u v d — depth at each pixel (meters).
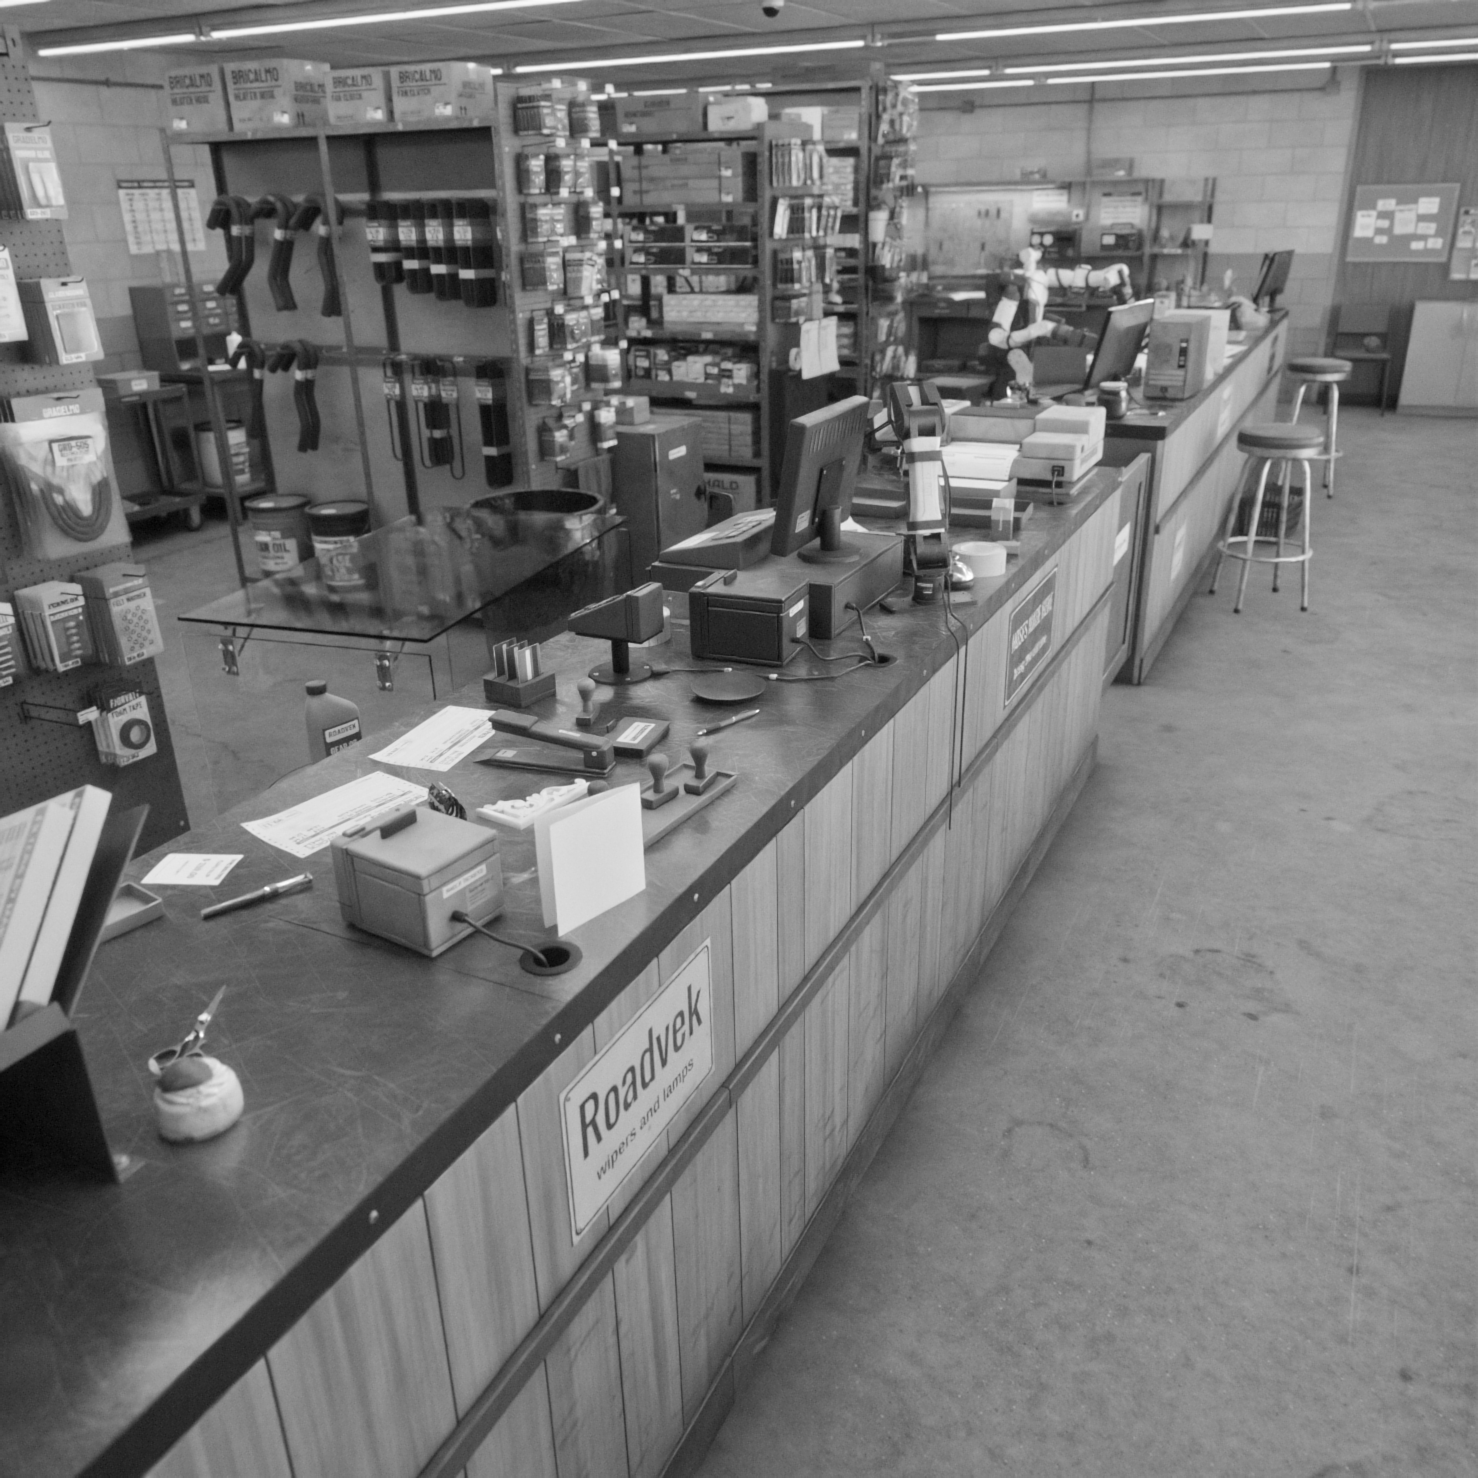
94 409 3.121
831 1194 2.364
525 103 4.859
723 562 2.568
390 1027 1.363
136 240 7.484
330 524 5.982
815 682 2.286
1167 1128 2.646
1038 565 3.106
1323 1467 1.943
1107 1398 2.062
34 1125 1.185
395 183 5.494
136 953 1.510
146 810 1.202
